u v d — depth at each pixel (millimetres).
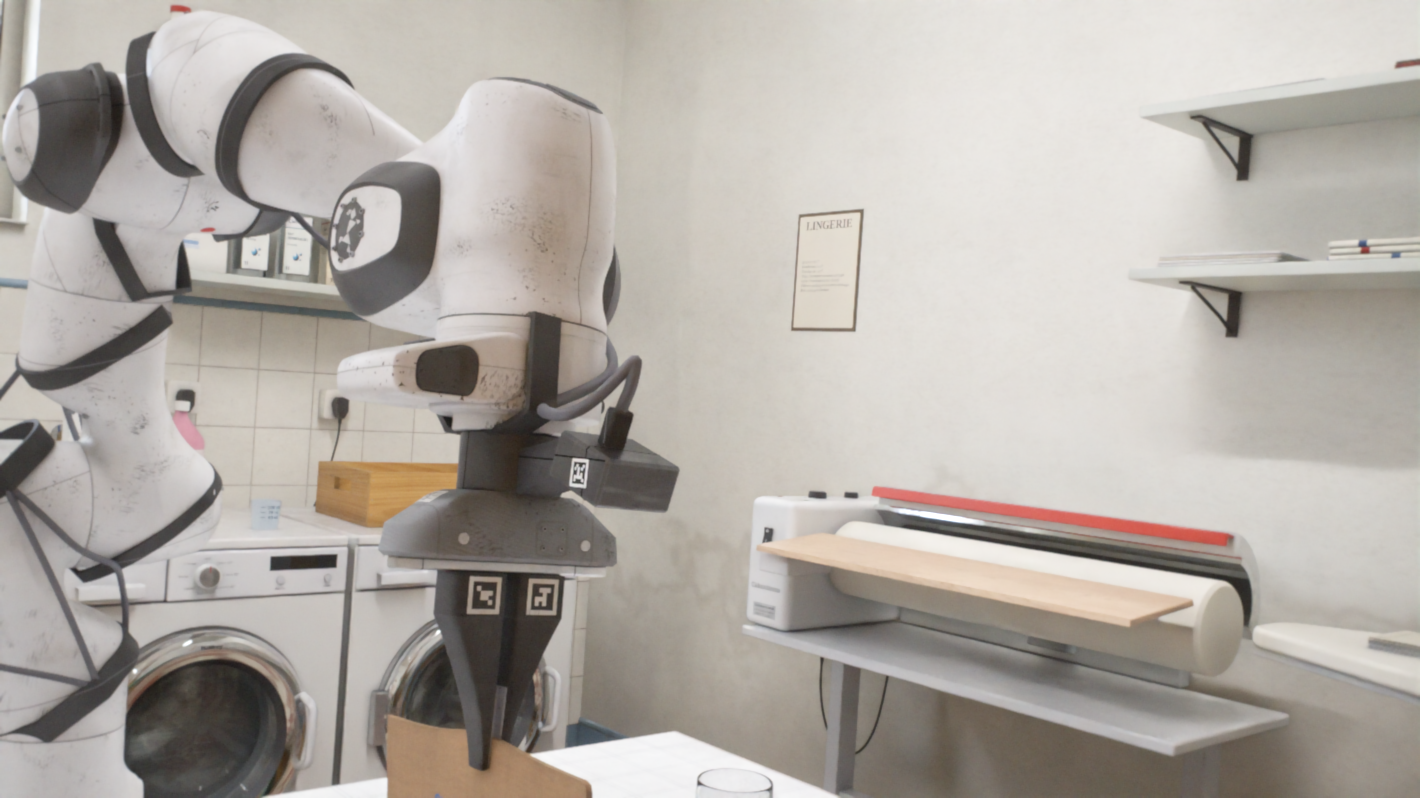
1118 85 2622
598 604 3912
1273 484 2337
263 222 1016
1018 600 2063
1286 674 2303
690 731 3553
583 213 630
